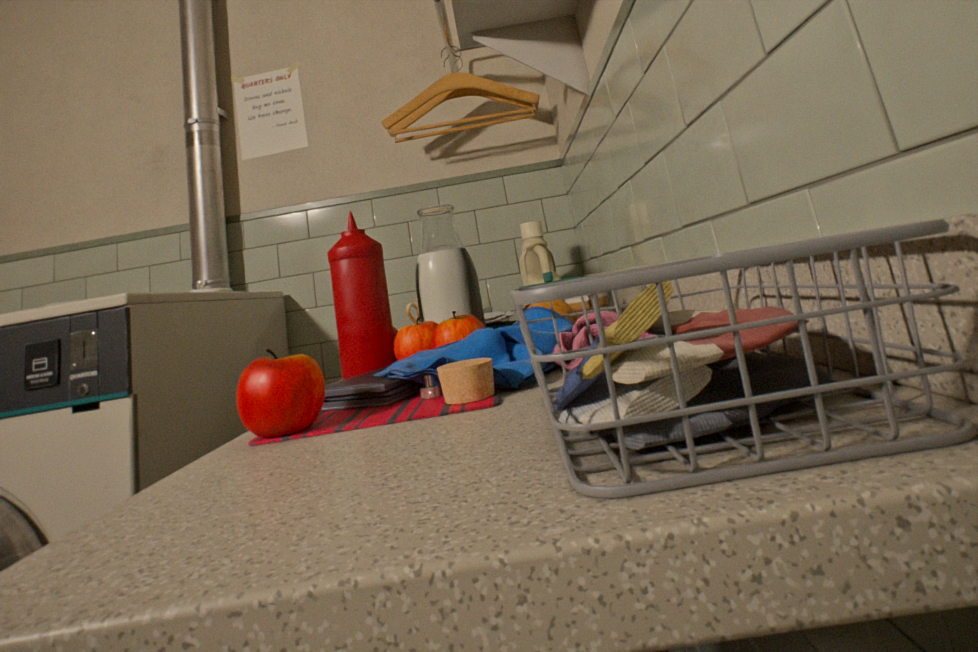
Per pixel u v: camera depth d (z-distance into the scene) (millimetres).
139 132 1849
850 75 343
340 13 1903
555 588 201
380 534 240
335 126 1815
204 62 1771
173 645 203
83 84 1899
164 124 1850
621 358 297
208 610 206
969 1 255
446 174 1761
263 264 1726
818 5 362
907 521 199
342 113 1824
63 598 232
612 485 251
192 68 1752
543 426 375
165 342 1062
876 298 334
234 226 1757
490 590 202
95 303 975
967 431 235
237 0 1937
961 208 279
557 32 1144
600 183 1176
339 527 256
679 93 635
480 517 241
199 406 1136
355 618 202
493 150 1769
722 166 555
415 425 444
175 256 1747
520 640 198
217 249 1640
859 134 344
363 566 213
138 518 321
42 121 1878
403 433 423
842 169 367
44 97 1897
